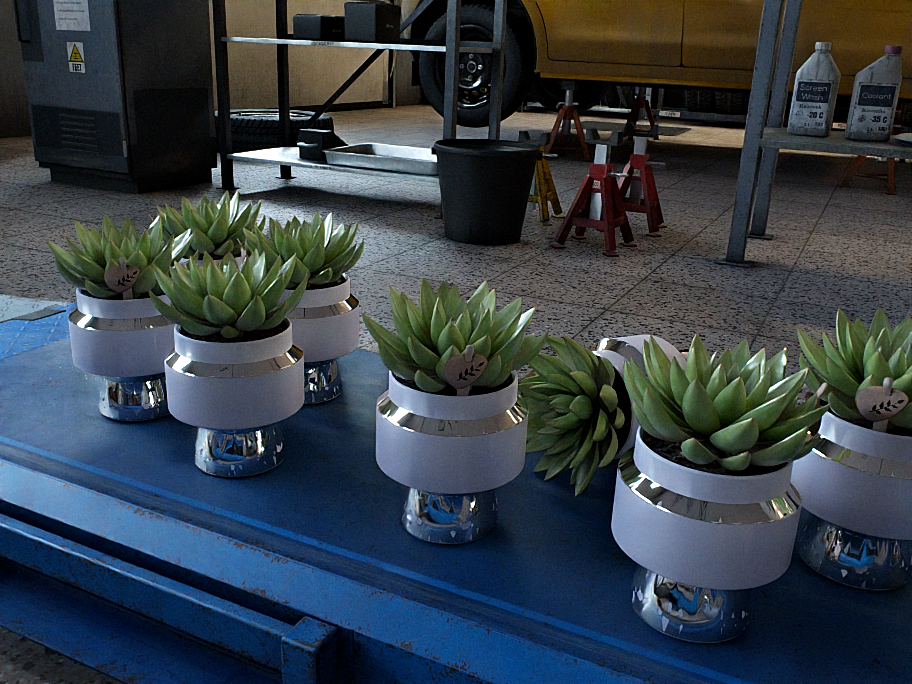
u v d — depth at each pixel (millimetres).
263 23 5481
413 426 622
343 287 887
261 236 875
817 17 3440
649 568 546
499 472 637
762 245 2443
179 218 990
